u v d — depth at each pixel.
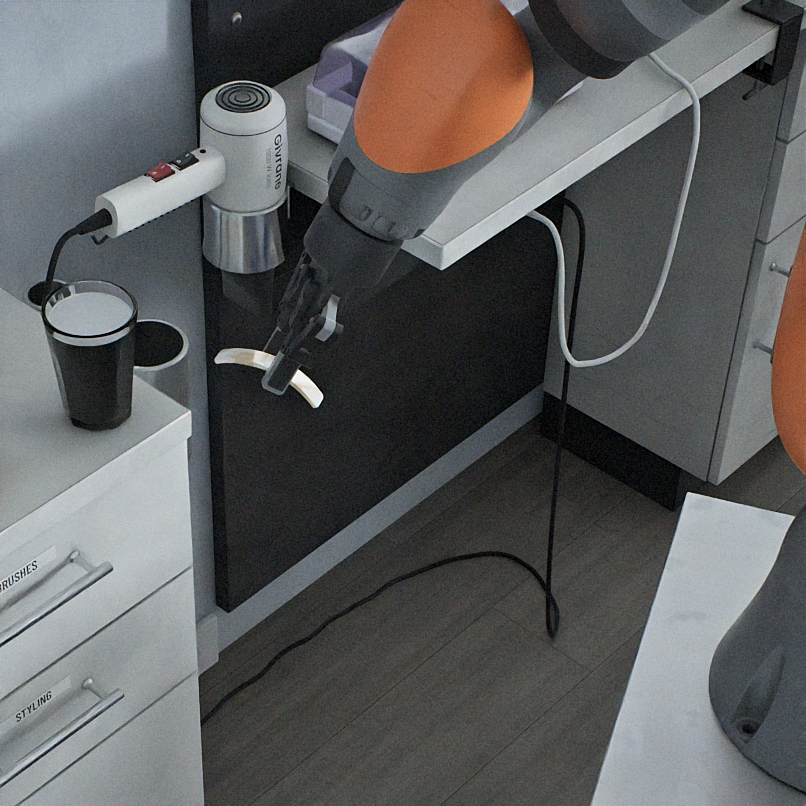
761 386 2.815
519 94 1.574
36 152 2.001
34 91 1.959
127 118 2.078
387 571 2.868
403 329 2.643
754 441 2.900
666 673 1.763
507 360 2.906
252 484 2.548
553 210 2.792
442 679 2.717
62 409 1.785
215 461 2.485
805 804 1.659
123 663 1.918
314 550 2.751
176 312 2.299
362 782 2.583
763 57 2.352
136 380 1.816
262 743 2.628
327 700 2.685
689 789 1.668
